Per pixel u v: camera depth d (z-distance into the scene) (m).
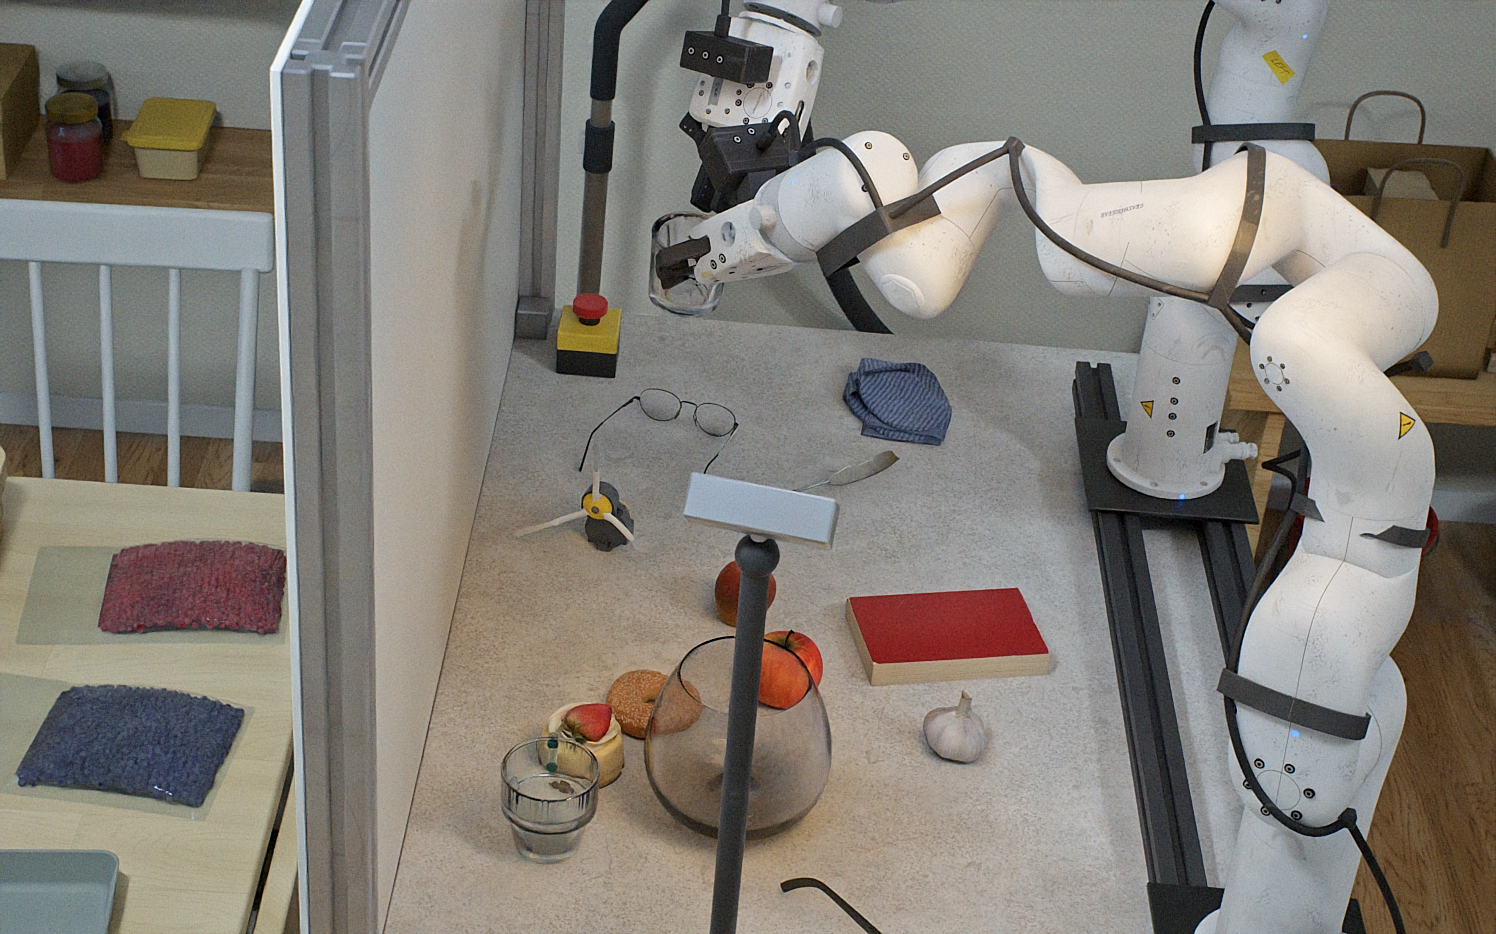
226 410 4.080
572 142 3.814
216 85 3.776
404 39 1.742
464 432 2.371
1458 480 4.115
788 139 2.158
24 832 2.197
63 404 4.081
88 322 4.009
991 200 1.943
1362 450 1.681
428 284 1.994
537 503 2.568
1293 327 1.673
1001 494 2.641
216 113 3.801
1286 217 1.764
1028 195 1.937
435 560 2.203
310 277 1.352
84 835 2.199
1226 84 2.364
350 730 1.525
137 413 4.088
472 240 2.307
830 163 1.903
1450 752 3.620
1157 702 2.289
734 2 3.683
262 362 4.043
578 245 3.912
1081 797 2.228
